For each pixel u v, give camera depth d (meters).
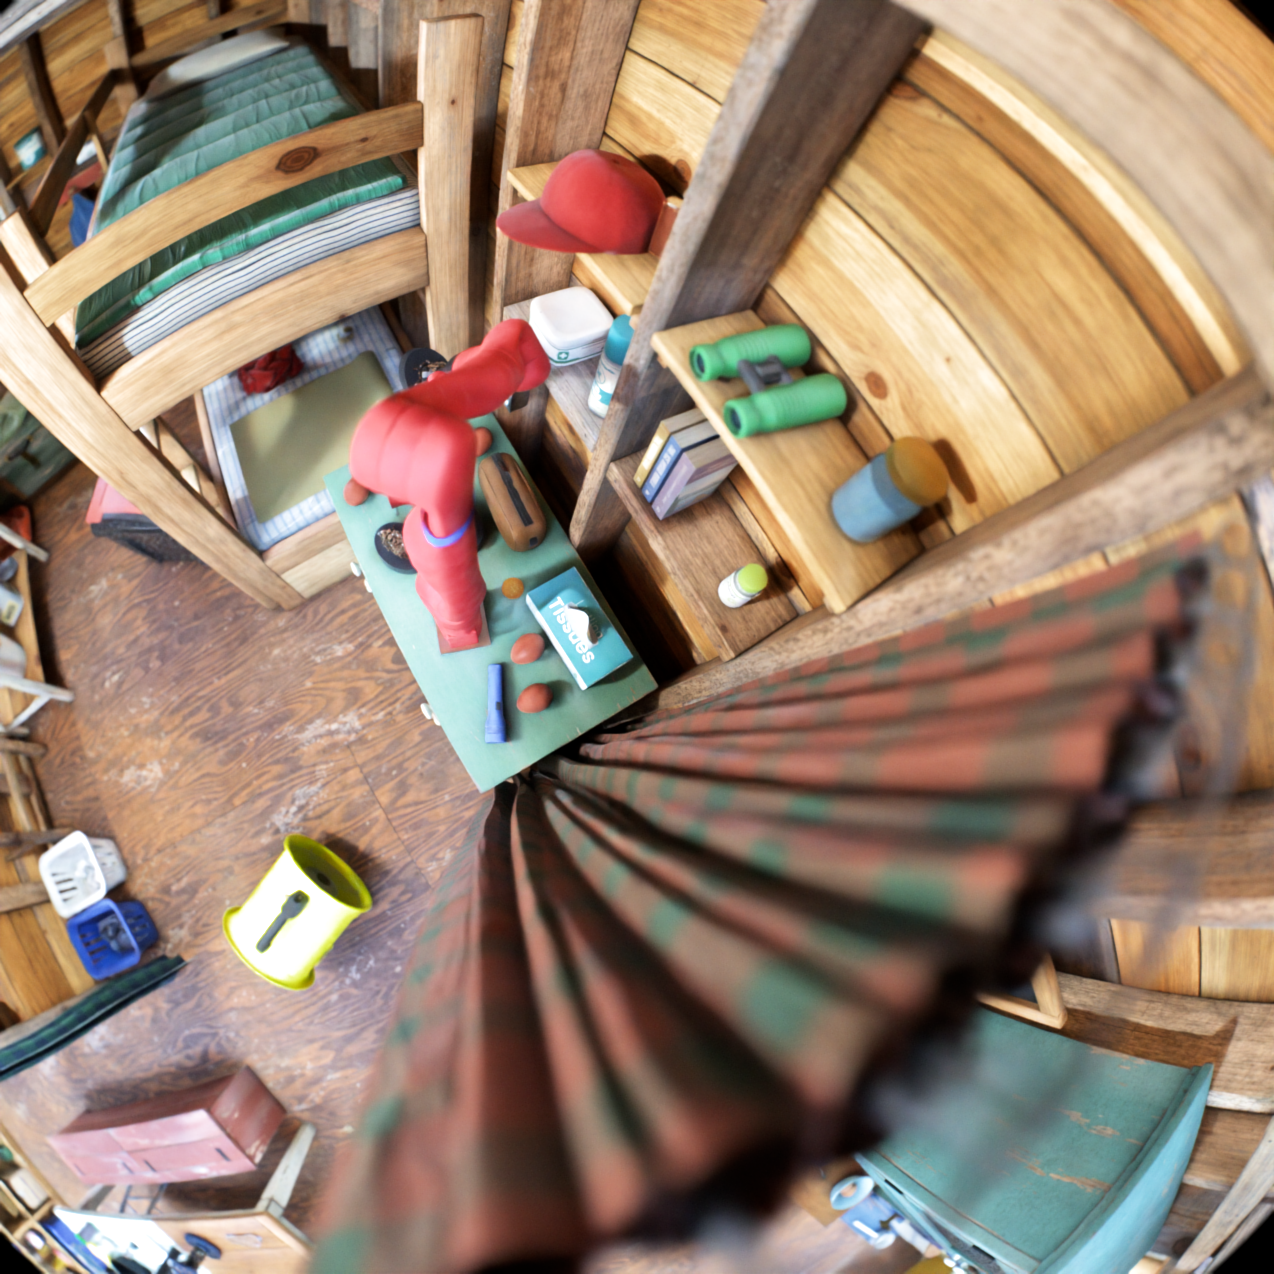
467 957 0.311
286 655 1.803
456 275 0.940
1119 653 0.142
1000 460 0.442
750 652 0.788
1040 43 0.089
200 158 0.640
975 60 0.202
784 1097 0.085
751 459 0.552
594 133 0.606
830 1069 0.079
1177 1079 0.214
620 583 1.562
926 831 0.145
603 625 1.139
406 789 1.801
